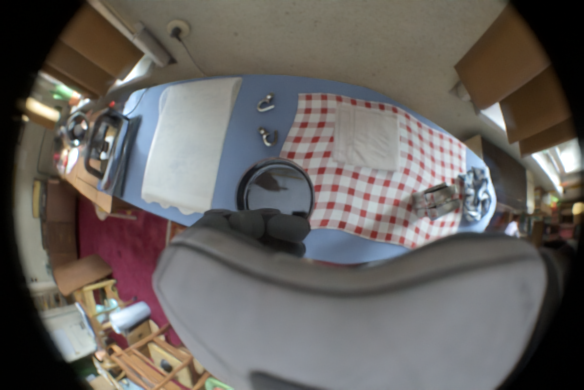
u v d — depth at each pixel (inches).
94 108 28.21
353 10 9.85
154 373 19.64
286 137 13.22
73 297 54.24
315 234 12.44
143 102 15.21
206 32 13.64
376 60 15.50
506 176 16.05
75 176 20.91
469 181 10.91
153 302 47.09
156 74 20.57
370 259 11.98
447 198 9.29
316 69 19.69
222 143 13.52
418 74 15.00
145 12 7.44
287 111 13.42
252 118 13.58
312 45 15.62
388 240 11.94
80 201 56.69
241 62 19.68
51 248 25.28
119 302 39.98
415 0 6.25
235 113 13.76
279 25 13.17
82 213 55.58
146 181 13.92
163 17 9.44
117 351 16.73
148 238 49.26
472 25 4.97
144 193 13.83
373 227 12.12
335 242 12.29
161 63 15.96
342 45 14.73
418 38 10.22
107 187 12.94
